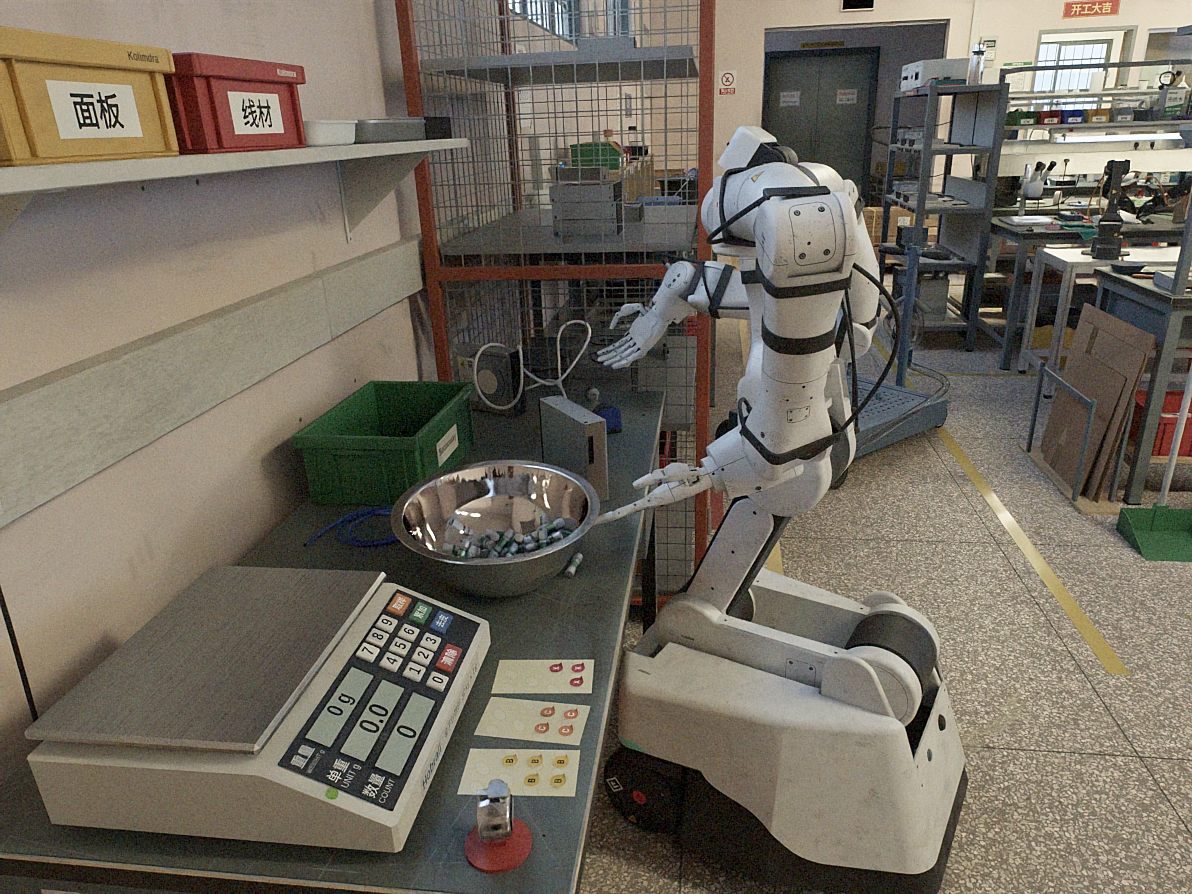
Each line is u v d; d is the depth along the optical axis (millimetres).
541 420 1463
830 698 1461
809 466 1364
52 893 972
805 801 1433
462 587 1066
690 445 3662
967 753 1844
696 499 2161
